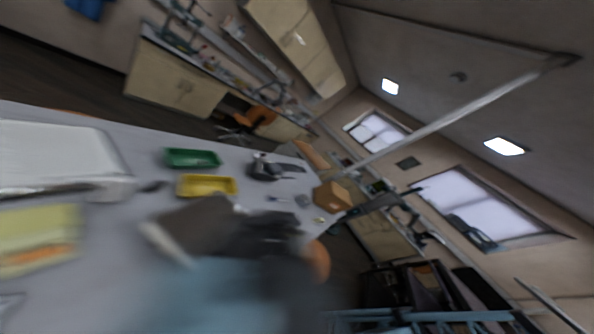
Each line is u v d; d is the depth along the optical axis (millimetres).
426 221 2408
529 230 2011
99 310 252
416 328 461
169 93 1558
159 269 332
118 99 1400
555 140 1189
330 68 2372
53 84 1111
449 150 2416
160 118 1578
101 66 1514
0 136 318
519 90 1086
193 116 1966
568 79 854
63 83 1167
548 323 1538
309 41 1870
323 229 884
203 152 653
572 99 912
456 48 1171
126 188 335
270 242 86
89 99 1211
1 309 206
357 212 1930
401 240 2109
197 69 1462
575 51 753
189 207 403
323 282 94
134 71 1291
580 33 700
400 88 2255
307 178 1309
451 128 2126
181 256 330
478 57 1107
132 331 59
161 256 349
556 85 913
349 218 1972
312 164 1847
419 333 451
